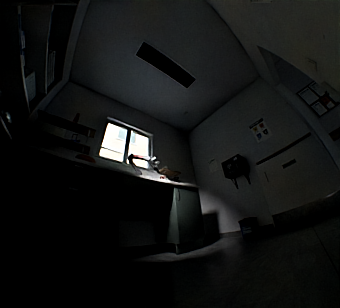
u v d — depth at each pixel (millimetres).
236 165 1820
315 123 1061
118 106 2397
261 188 1645
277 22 499
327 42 277
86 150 1490
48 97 1340
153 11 1173
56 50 788
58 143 1296
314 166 998
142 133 2555
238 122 2312
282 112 1605
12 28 242
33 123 1163
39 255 490
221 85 2306
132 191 1708
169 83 2241
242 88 2348
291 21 388
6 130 477
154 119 2953
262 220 1467
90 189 963
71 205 797
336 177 753
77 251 685
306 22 305
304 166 1106
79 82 1916
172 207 1515
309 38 366
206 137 2937
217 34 1471
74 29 1042
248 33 1034
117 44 1513
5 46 285
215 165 2509
